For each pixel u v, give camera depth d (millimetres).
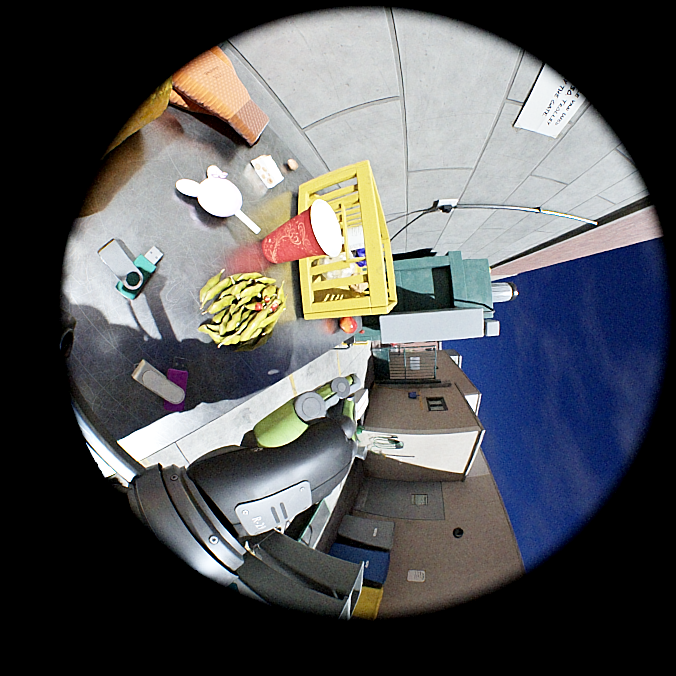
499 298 895
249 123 73
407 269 983
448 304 959
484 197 384
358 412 2037
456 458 2040
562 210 271
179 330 77
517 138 119
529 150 131
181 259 77
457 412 2585
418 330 732
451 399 3088
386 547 720
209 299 102
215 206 88
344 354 2477
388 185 386
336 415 94
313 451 58
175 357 68
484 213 489
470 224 607
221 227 114
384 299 217
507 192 320
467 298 876
